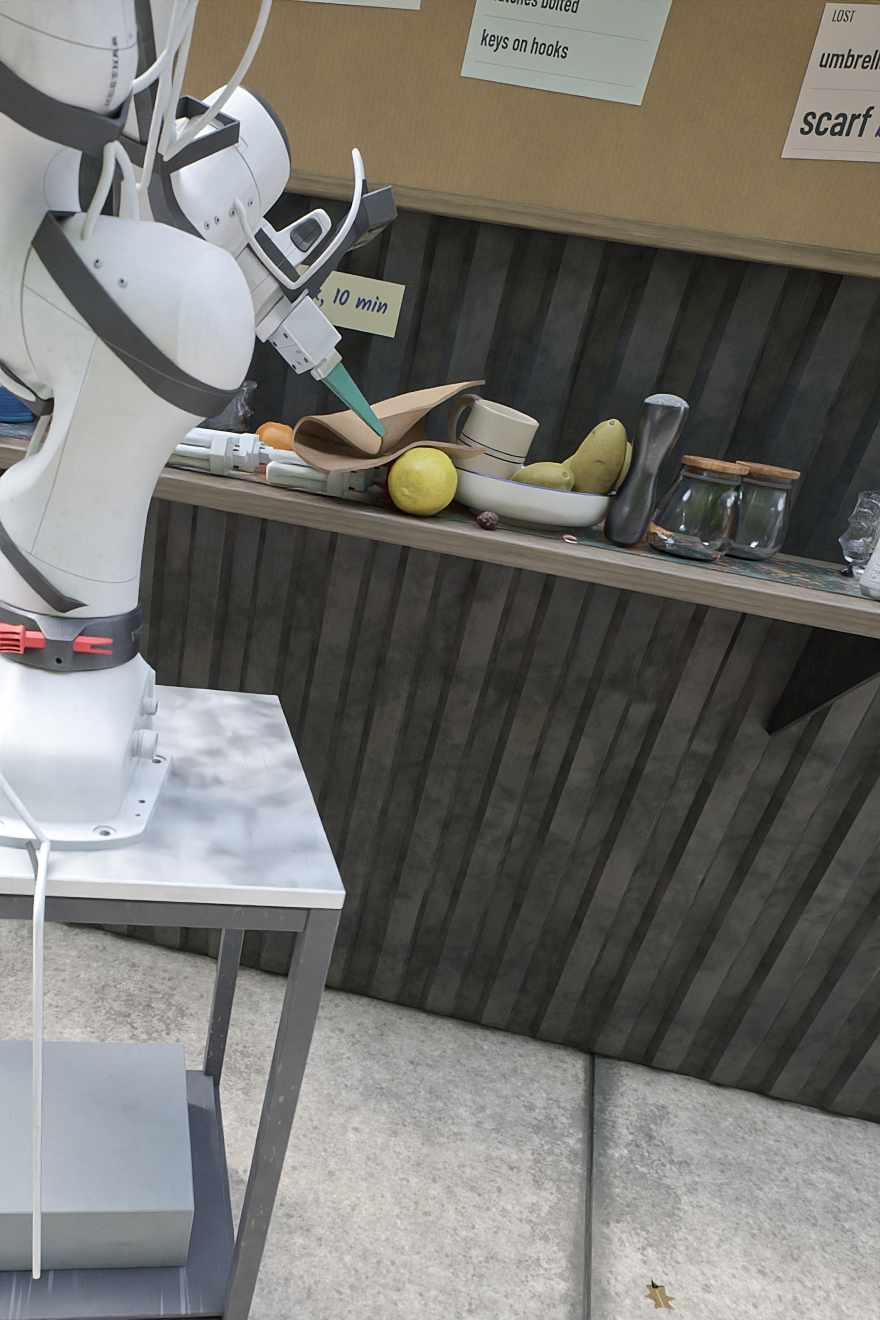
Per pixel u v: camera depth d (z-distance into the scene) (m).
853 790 1.363
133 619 0.678
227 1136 1.412
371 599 1.378
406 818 1.549
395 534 1.003
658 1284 1.289
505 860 1.548
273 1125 0.767
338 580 1.357
